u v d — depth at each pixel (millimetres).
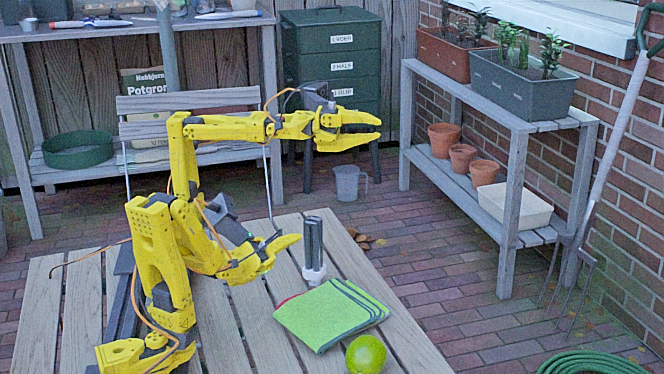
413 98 3556
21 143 2557
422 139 3564
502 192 2476
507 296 2254
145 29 2499
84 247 2654
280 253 1205
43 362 931
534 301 2244
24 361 934
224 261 849
